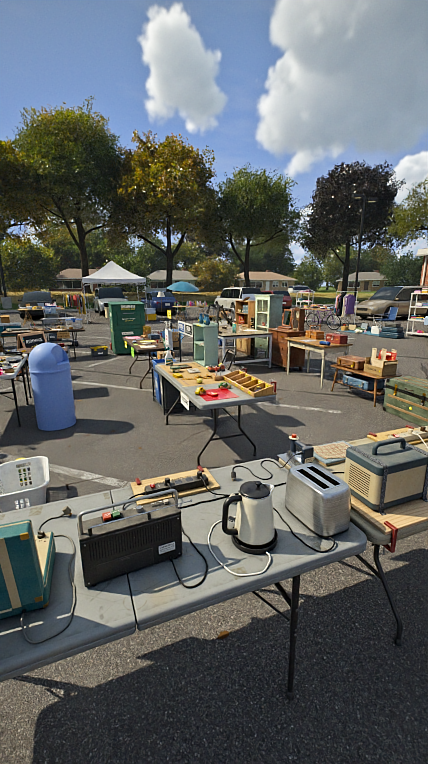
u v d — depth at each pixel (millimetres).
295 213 36570
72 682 1584
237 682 1576
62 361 4461
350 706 1487
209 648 1723
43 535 1263
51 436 4223
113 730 1413
